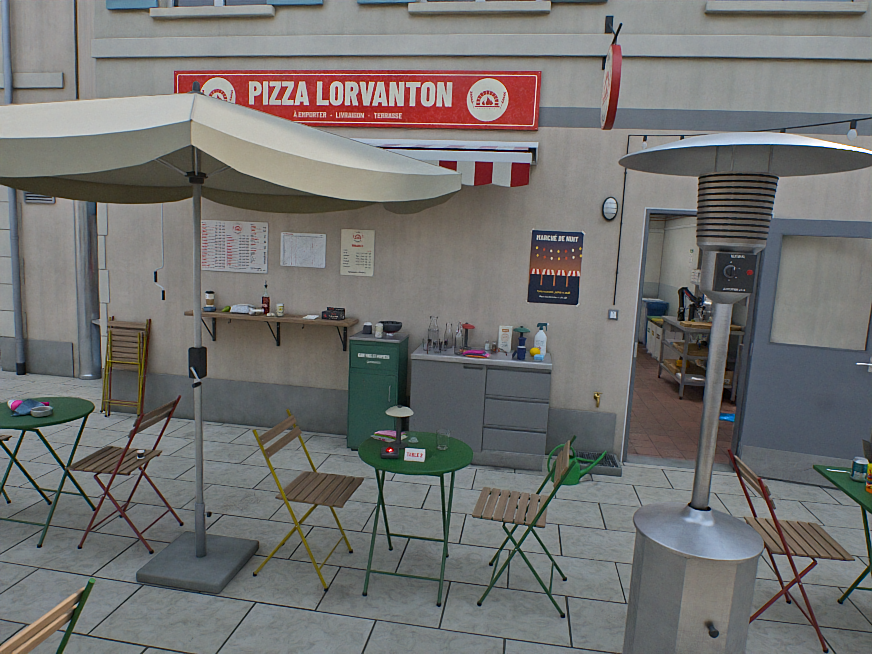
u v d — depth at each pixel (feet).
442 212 16.436
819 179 14.849
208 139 5.691
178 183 12.802
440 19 15.760
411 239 16.670
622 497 14.198
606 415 16.429
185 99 8.228
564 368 16.486
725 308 6.731
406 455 9.615
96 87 17.529
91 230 21.984
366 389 16.065
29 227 22.314
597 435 16.542
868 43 14.170
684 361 23.759
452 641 8.747
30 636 4.855
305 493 10.050
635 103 15.290
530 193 16.002
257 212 17.265
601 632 9.110
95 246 22.207
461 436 15.571
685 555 6.591
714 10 14.546
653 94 15.194
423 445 10.345
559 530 12.398
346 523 12.254
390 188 7.851
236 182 12.675
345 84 16.280
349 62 16.282
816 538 9.226
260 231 17.305
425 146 14.936
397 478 14.713
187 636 8.550
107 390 18.227
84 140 5.813
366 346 15.907
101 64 17.409
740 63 14.779
